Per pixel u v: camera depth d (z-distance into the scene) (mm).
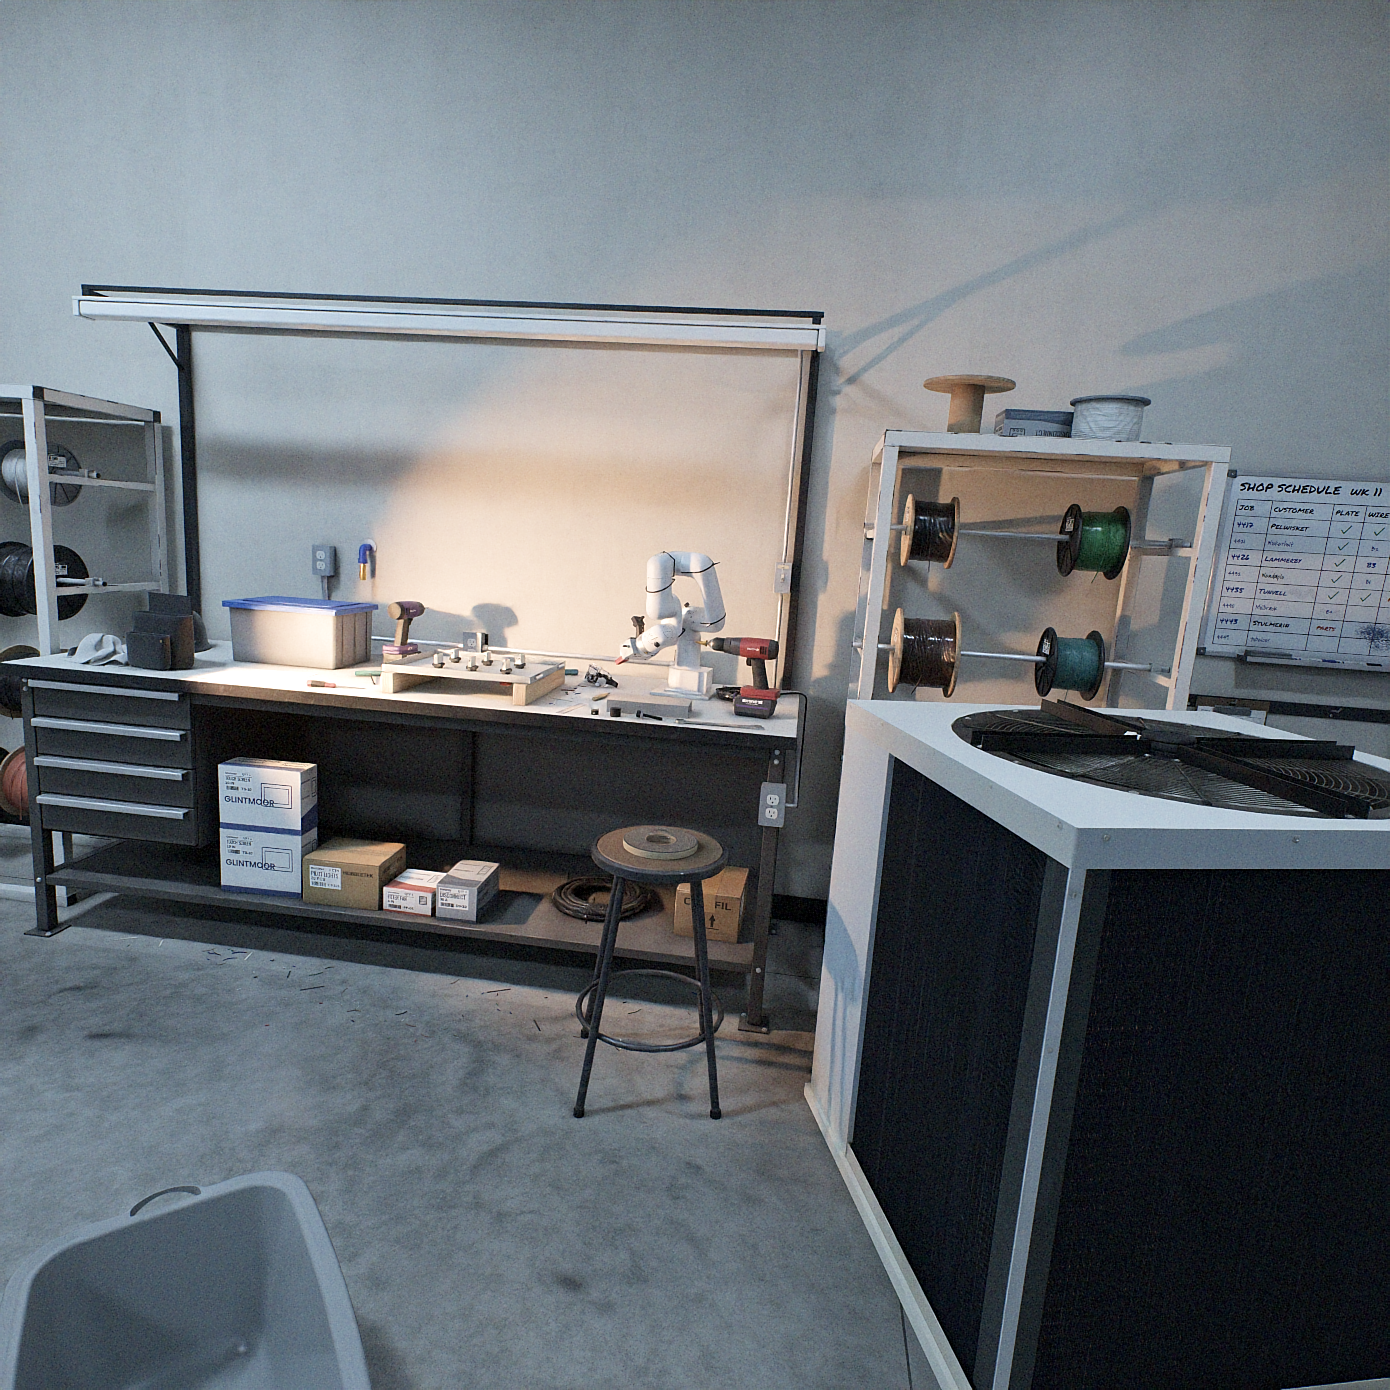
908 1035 1734
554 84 2936
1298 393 2789
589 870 3159
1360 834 1279
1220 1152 1372
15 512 3477
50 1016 2406
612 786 3235
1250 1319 1447
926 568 3035
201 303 2735
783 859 3285
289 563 3355
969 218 2832
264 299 3195
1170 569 2928
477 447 3179
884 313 2915
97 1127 1995
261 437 3285
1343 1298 1474
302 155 3089
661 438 3084
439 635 3321
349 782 3379
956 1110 1533
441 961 2838
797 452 3028
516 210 3021
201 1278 1461
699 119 2893
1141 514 2828
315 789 2800
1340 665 2832
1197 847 1235
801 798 3235
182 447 3295
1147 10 2671
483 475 3194
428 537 3262
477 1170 1936
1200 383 2821
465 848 3292
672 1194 1903
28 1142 1937
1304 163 2682
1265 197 2711
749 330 2528
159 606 2785
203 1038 2349
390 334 3153
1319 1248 1444
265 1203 1501
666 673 3225
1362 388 2762
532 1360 1507
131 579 3457
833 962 2122
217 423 3299
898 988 1786
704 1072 2342
